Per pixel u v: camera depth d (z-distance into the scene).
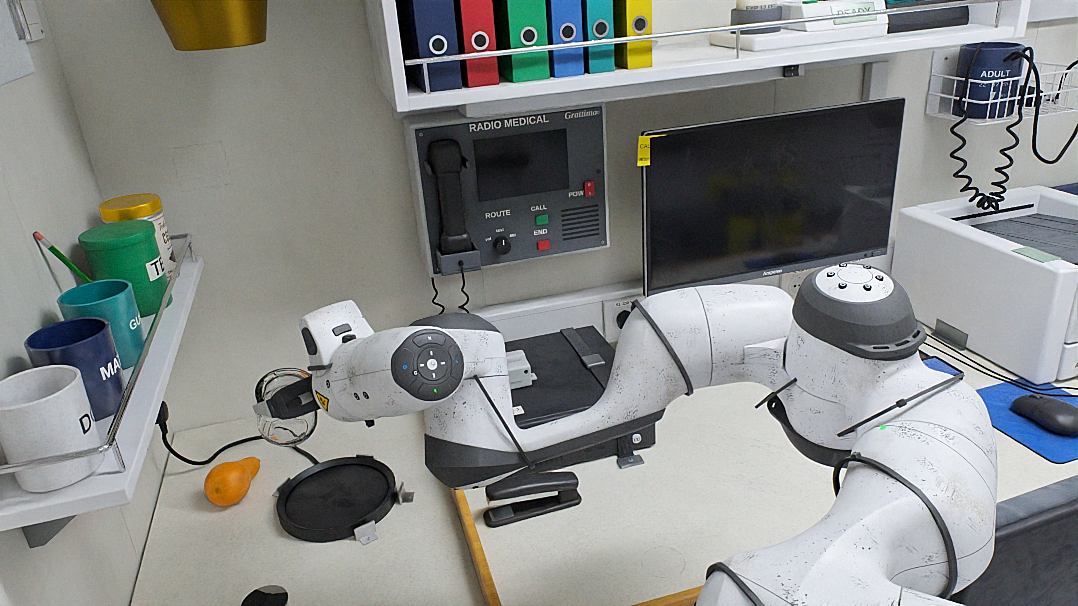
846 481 0.622
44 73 1.094
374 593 1.029
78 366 0.801
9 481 0.742
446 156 1.242
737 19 1.278
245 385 1.442
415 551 1.097
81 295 0.950
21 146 0.962
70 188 1.114
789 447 1.260
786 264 1.468
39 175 1.004
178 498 1.250
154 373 0.926
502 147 1.302
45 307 0.946
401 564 1.076
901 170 1.677
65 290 1.022
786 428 0.809
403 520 1.161
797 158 1.388
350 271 1.418
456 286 1.487
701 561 1.041
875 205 1.474
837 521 0.562
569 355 1.394
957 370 1.419
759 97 1.518
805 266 1.482
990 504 0.585
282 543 1.133
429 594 1.021
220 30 1.021
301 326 0.831
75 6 1.153
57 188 1.061
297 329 1.430
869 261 1.667
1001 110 1.533
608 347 1.412
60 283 1.009
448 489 1.221
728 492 1.168
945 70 1.607
